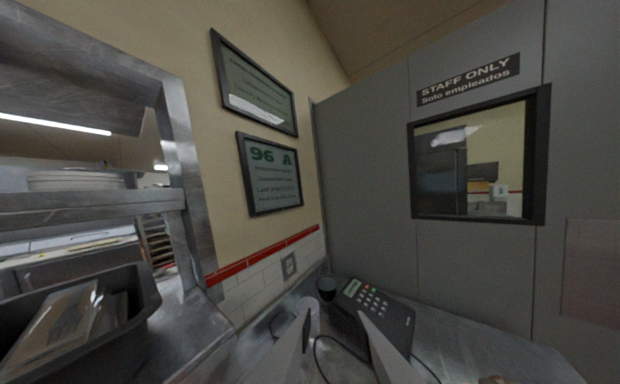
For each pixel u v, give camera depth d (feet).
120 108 1.103
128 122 1.303
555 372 0.931
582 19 0.954
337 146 2.123
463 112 1.332
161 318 0.805
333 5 2.315
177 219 1.003
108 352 0.480
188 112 0.950
